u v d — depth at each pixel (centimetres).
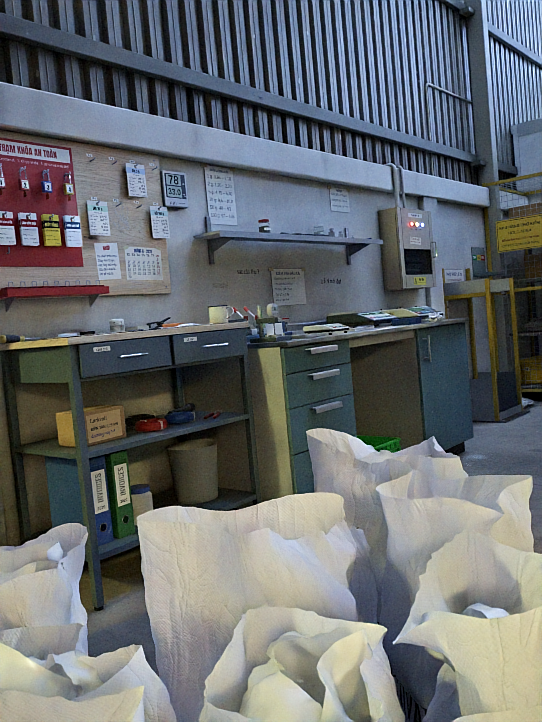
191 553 96.7
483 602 88.8
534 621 59.1
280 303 386.7
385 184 467.8
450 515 94.1
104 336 236.1
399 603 106.8
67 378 232.4
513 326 551.8
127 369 242.8
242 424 305.7
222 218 353.1
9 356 257.0
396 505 99.6
